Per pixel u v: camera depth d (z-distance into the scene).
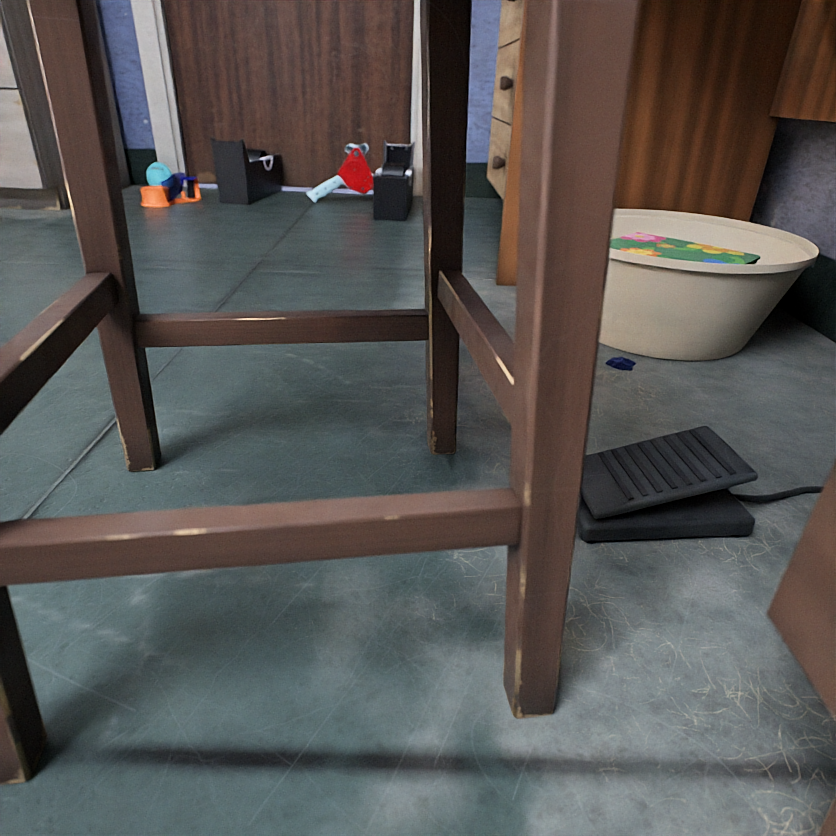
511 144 1.000
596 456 0.535
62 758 0.322
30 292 0.989
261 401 0.685
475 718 0.351
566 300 0.237
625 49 0.200
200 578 0.441
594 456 0.535
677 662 0.391
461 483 0.558
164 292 1.014
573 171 0.215
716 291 0.744
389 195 1.574
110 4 1.726
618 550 0.485
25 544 0.253
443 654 0.390
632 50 0.201
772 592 0.450
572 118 0.207
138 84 1.826
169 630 0.399
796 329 0.965
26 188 1.489
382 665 0.381
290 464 0.576
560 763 0.330
